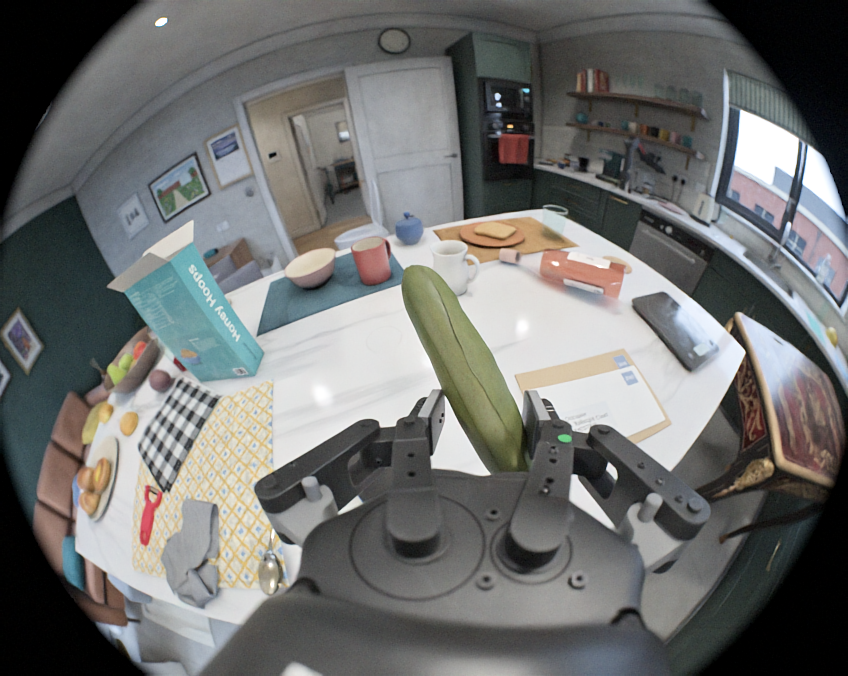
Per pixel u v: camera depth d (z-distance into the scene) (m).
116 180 0.917
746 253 0.653
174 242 0.270
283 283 0.665
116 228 1.209
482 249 0.648
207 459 0.286
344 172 6.523
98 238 1.092
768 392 0.202
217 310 0.330
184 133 1.118
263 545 0.201
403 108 1.670
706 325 0.348
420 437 0.089
